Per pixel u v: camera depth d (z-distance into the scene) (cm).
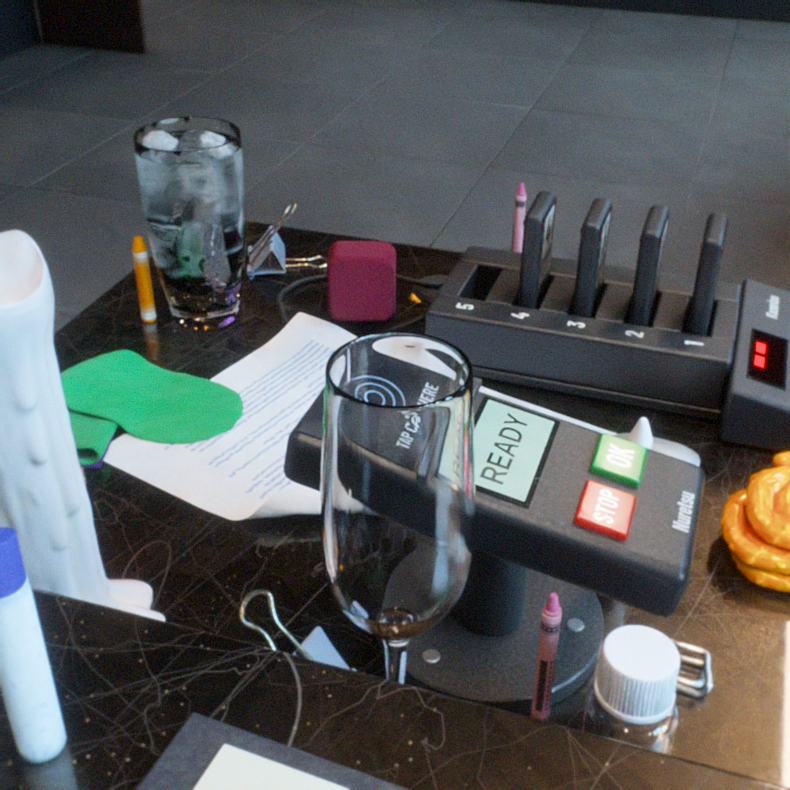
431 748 32.9
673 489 49.9
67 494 49.5
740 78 403.3
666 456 52.0
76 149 333.1
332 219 289.7
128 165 322.1
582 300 74.9
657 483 50.1
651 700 42.6
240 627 56.3
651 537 46.9
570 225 287.6
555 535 46.4
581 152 335.2
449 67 413.4
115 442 70.3
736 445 70.7
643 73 408.3
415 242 277.5
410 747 32.9
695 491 50.2
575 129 353.6
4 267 46.7
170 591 58.6
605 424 72.7
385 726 33.6
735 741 50.4
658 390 72.7
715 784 31.9
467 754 32.7
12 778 31.9
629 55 429.3
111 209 294.0
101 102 372.7
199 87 388.7
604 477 49.8
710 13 482.4
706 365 70.6
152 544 61.9
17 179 311.5
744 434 69.5
